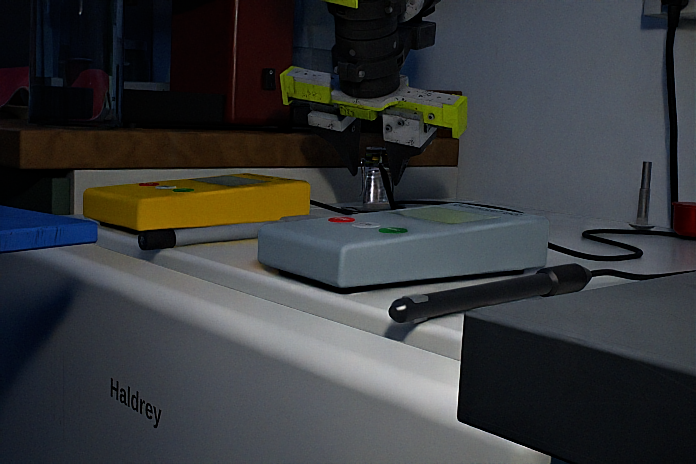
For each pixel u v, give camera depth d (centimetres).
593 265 62.4
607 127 98.1
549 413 21.0
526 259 56.5
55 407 60.1
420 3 80.1
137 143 83.6
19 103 118.3
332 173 100.0
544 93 104.1
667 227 93.3
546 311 23.1
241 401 43.2
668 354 19.3
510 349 21.7
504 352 21.9
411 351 39.1
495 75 109.4
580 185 101.1
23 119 107.1
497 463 31.4
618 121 97.0
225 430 44.4
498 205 101.7
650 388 19.0
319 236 50.0
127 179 83.4
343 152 87.7
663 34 92.5
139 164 84.0
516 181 107.8
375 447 36.1
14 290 64.5
